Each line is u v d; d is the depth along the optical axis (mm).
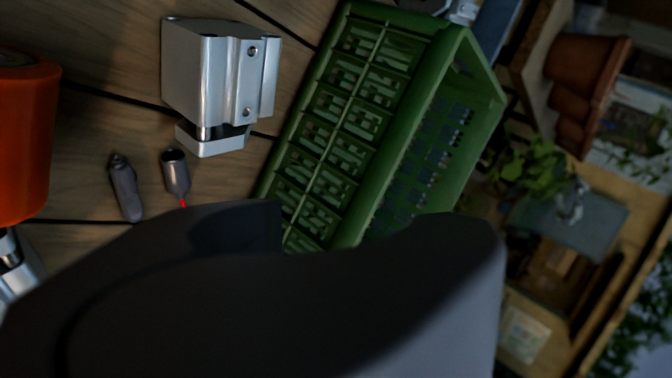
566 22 941
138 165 344
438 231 91
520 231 4251
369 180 386
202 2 324
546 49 882
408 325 51
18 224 277
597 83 820
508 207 6898
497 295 77
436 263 70
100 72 283
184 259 73
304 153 447
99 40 272
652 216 5697
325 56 443
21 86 179
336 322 52
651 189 5766
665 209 5604
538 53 835
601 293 5690
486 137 609
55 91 209
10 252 213
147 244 79
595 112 1056
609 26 3642
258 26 381
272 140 471
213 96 287
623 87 6216
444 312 56
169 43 297
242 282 63
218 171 424
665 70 8712
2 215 194
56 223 305
